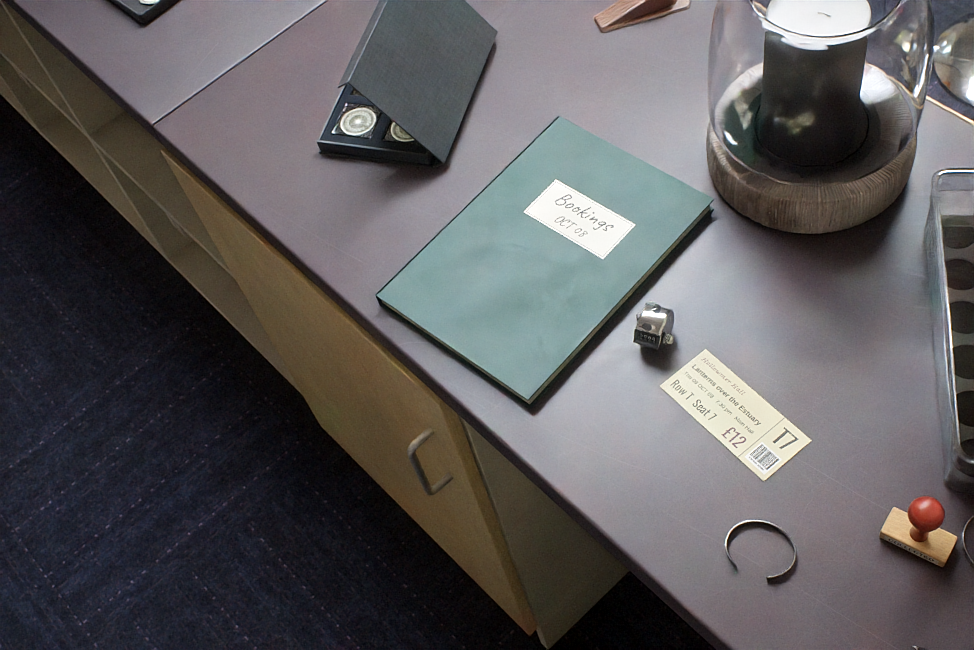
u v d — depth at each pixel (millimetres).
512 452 1157
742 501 1091
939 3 2611
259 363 2363
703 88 1375
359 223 1343
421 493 1747
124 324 2469
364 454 1941
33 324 2507
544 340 1197
